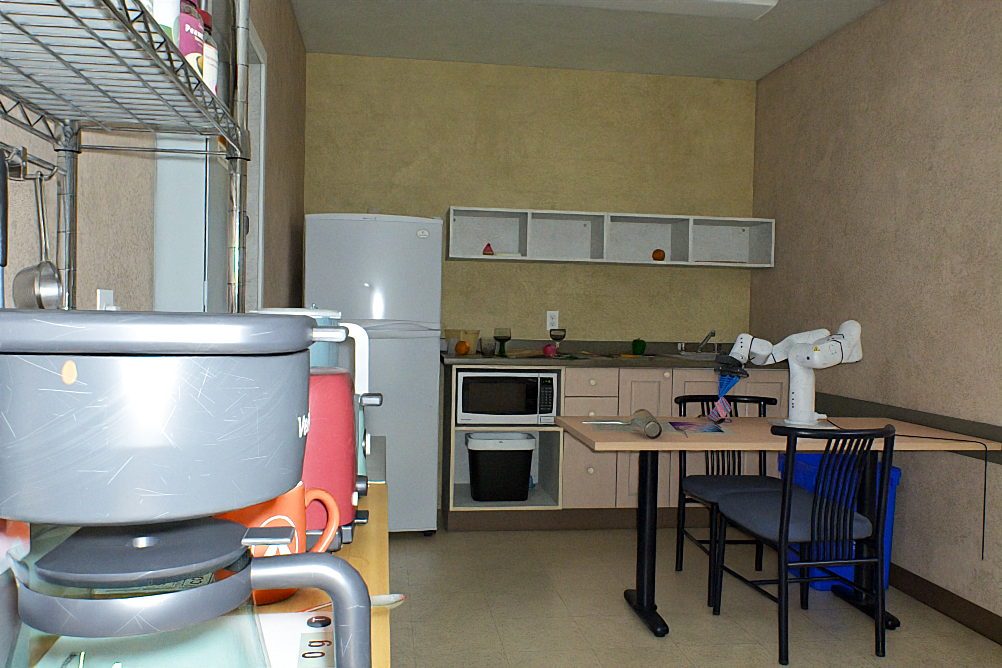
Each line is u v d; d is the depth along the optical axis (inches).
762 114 195.02
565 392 169.66
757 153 197.28
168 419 12.11
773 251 187.46
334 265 159.93
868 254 151.13
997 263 119.22
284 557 14.90
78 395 11.74
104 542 14.31
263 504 27.30
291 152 159.04
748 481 135.91
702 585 140.25
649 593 123.34
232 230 45.43
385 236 160.83
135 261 61.23
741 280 199.55
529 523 173.35
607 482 171.39
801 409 127.00
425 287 162.72
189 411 12.26
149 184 64.47
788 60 182.42
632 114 194.75
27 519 11.96
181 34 36.52
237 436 12.80
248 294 119.50
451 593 133.56
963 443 115.69
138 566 13.07
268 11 125.68
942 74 131.82
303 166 182.20
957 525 126.49
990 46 121.40
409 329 165.43
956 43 128.70
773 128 189.32
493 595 133.04
